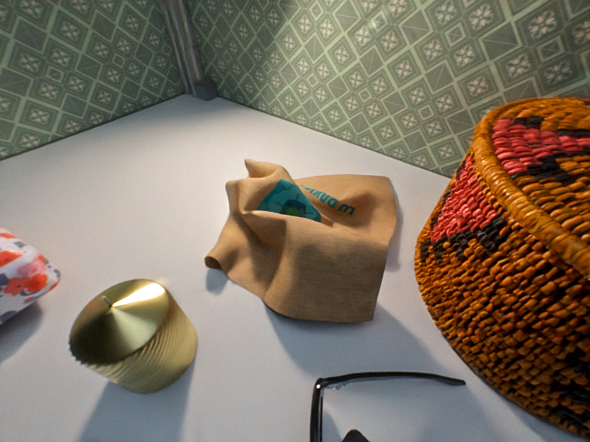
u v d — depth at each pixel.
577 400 0.197
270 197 0.339
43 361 0.247
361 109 0.494
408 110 0.451
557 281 0.170
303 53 0.489
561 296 0.172
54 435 0.213
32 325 0.268
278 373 0.250
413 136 0.473
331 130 0.557
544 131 0.221
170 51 0.604
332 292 0.258
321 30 0.448
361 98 0.482
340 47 0.448
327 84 0.500
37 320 0.272
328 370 0.254
